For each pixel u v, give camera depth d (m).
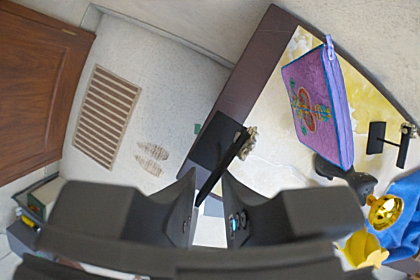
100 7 0.824
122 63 1.057
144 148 1.196
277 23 0.221
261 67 0.240
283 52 0.231
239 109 0.257
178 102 1.103
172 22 0.642
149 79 1.076
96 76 1.081
